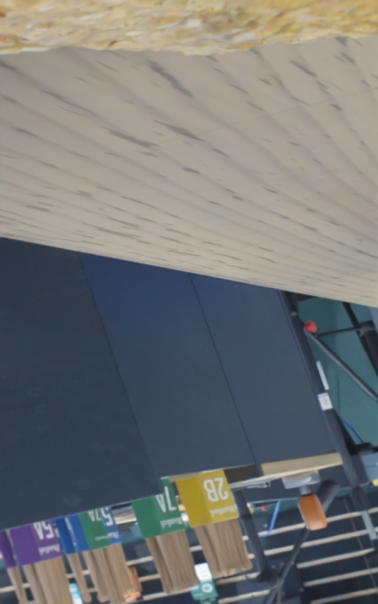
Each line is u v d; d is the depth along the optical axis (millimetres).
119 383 2088
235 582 5706
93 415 2096
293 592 5639
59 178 175
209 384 2398
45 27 105
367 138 189
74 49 130
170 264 249
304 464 2679
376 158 202
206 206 209
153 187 190
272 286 301
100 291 2138
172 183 190
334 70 155
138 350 2184
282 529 5682
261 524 5691
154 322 2282
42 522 2225
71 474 2100
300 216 232
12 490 2123
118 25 110
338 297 341
